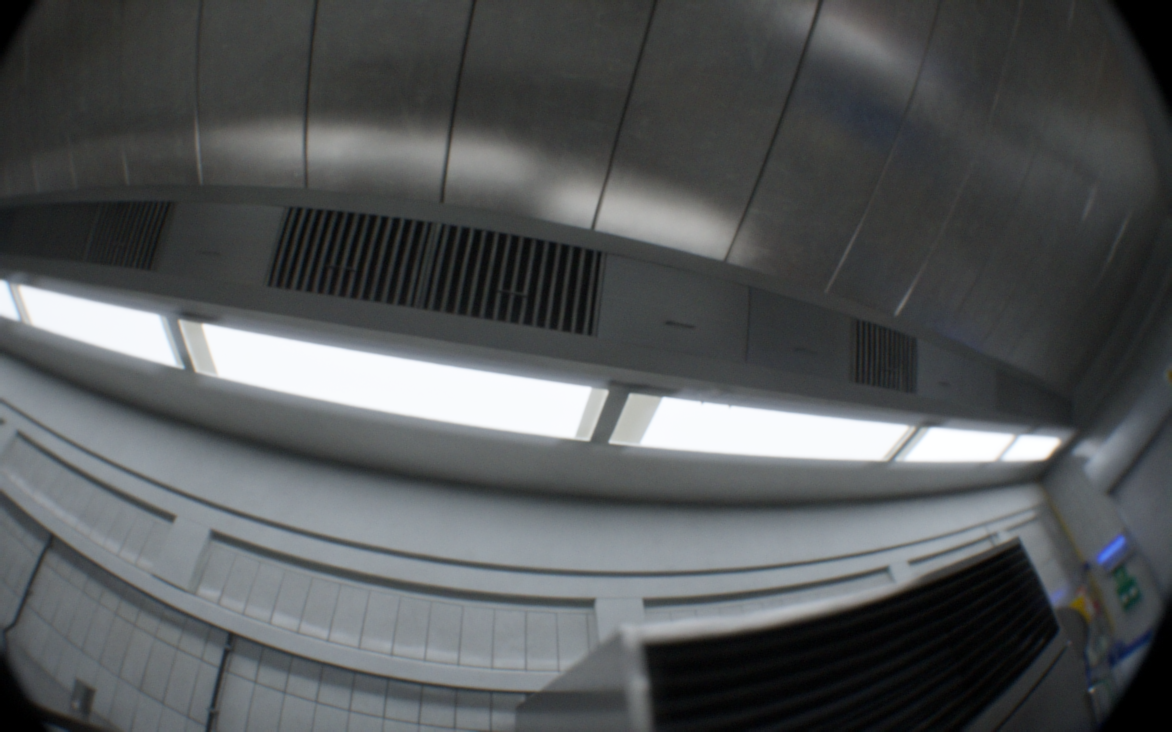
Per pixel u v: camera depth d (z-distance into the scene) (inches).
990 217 44.77
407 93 36.29
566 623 47.67
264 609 36.89
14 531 20.00
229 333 40.17
